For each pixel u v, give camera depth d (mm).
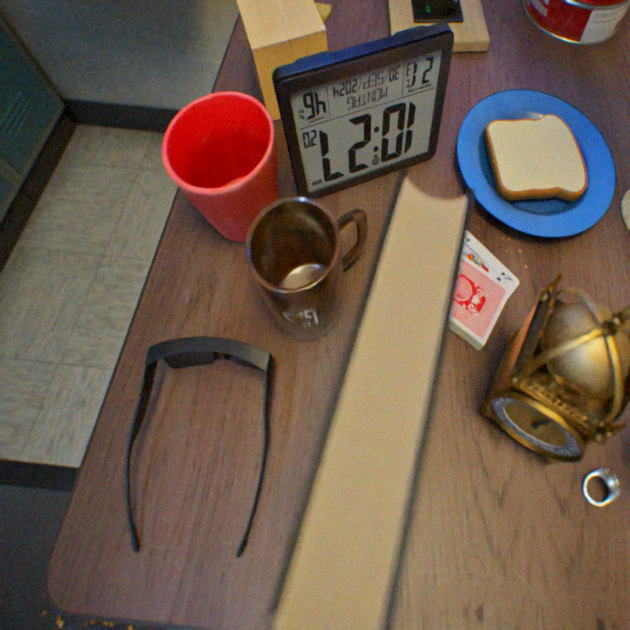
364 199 472
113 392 371
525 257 446
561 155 479
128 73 1308
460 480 350
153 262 427
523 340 302
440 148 509
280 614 118
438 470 352
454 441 363
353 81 374
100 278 1239
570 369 258
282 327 386
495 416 345
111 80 1335
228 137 431
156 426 360
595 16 570
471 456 358
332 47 583
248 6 470
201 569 317
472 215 467
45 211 1333
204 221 452
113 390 372
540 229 441
